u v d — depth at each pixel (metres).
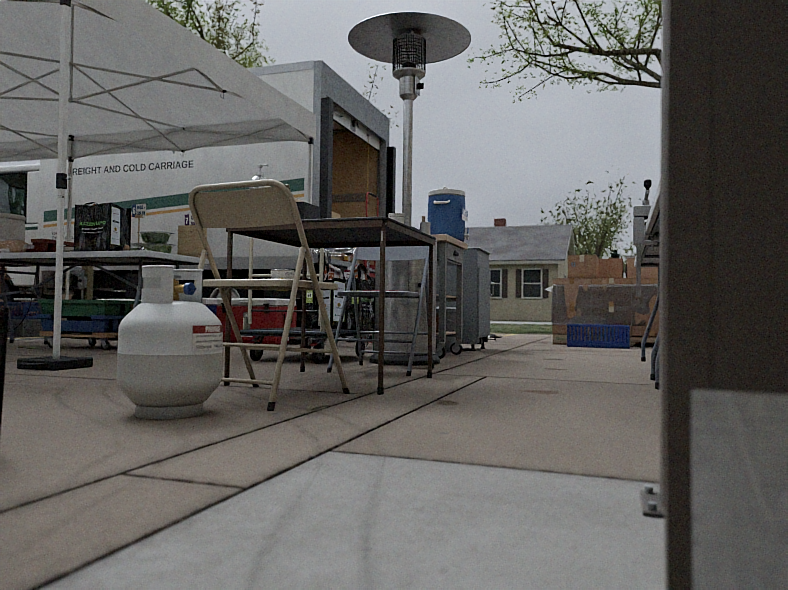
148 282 2.061
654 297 6.793
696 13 0.721
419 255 3.719
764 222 0.691
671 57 0.727
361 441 1.633
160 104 6.592
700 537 0.700
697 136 0.715
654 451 1.578
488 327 5.968
